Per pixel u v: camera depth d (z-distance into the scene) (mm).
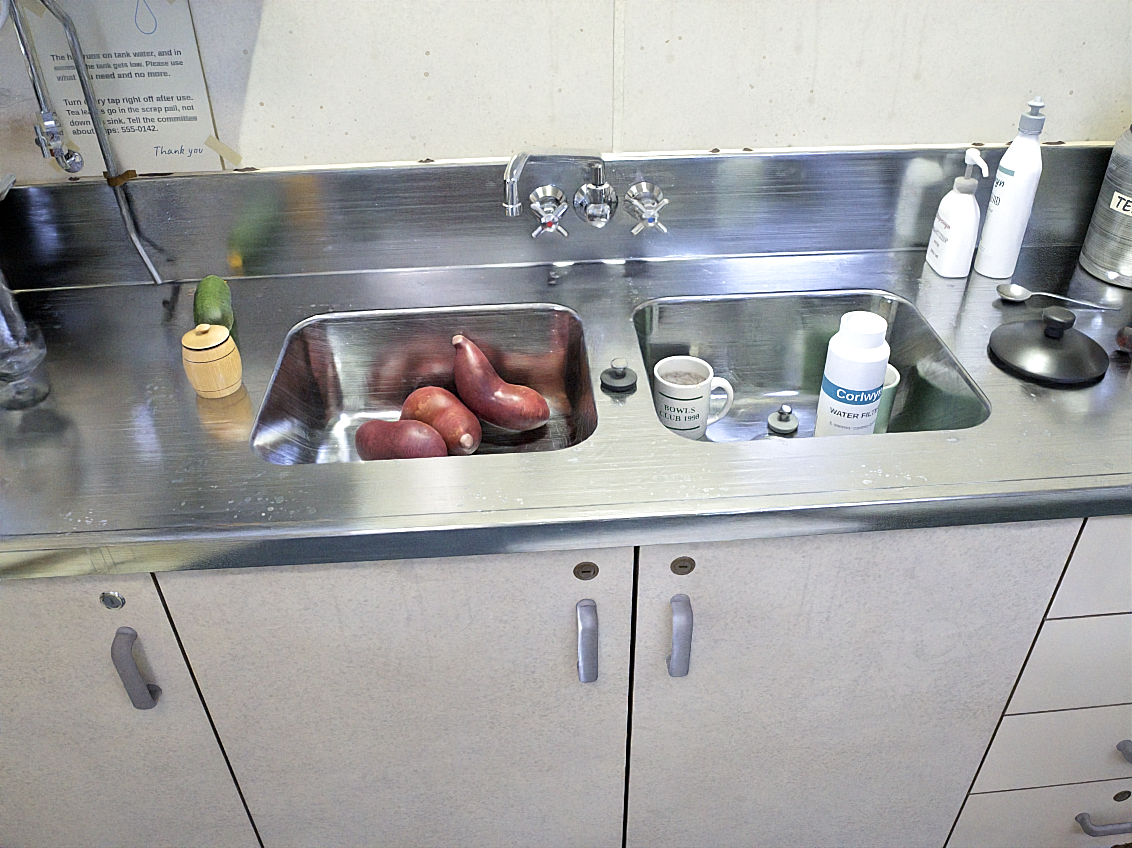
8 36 1141
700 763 1176
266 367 1141
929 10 1206
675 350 1326
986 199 1358
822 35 1217
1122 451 976
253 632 980
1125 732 1214
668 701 1096
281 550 888
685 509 903
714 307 1293
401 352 1297
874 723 1154
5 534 890
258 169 1265
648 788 1200
